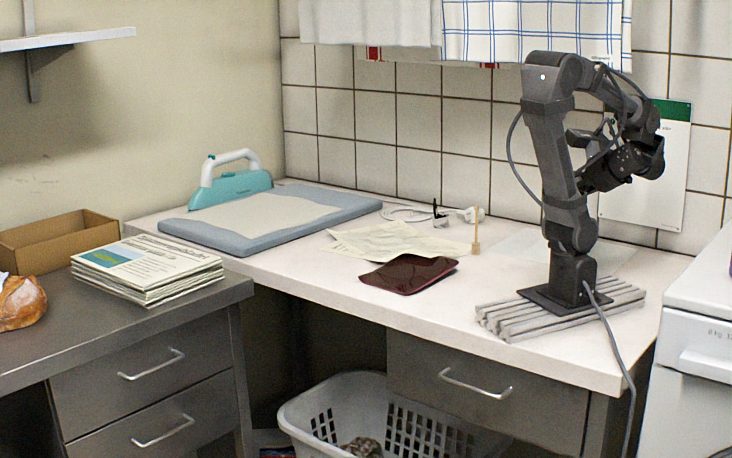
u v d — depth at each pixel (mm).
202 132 2037
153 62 1859
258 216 1794
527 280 1427
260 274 1530
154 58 1858
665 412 1057
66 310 1305
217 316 1437
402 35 1482
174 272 1365
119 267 1394
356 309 1368
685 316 999
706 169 1465
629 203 1600
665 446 1069
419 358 1324
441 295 1364
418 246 1636
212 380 1455
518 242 1653
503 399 1221
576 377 1091
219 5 1992
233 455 2114
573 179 1157
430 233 1731
